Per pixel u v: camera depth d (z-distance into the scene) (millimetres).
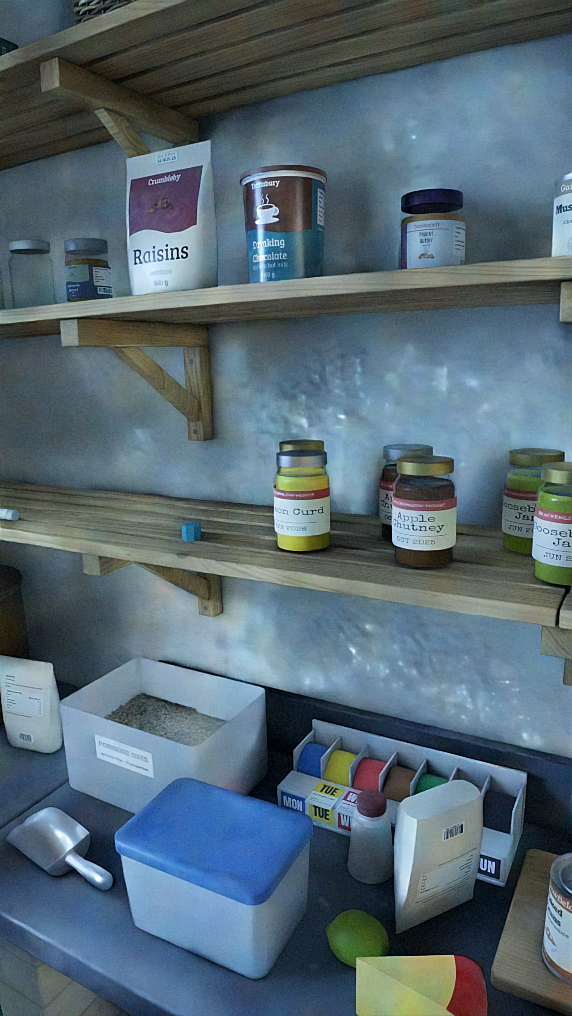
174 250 805
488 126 789
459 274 568
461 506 906
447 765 948
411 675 998
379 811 822
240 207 975
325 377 966
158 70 799
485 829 858
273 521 941
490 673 935
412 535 700
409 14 677
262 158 942
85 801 1010
